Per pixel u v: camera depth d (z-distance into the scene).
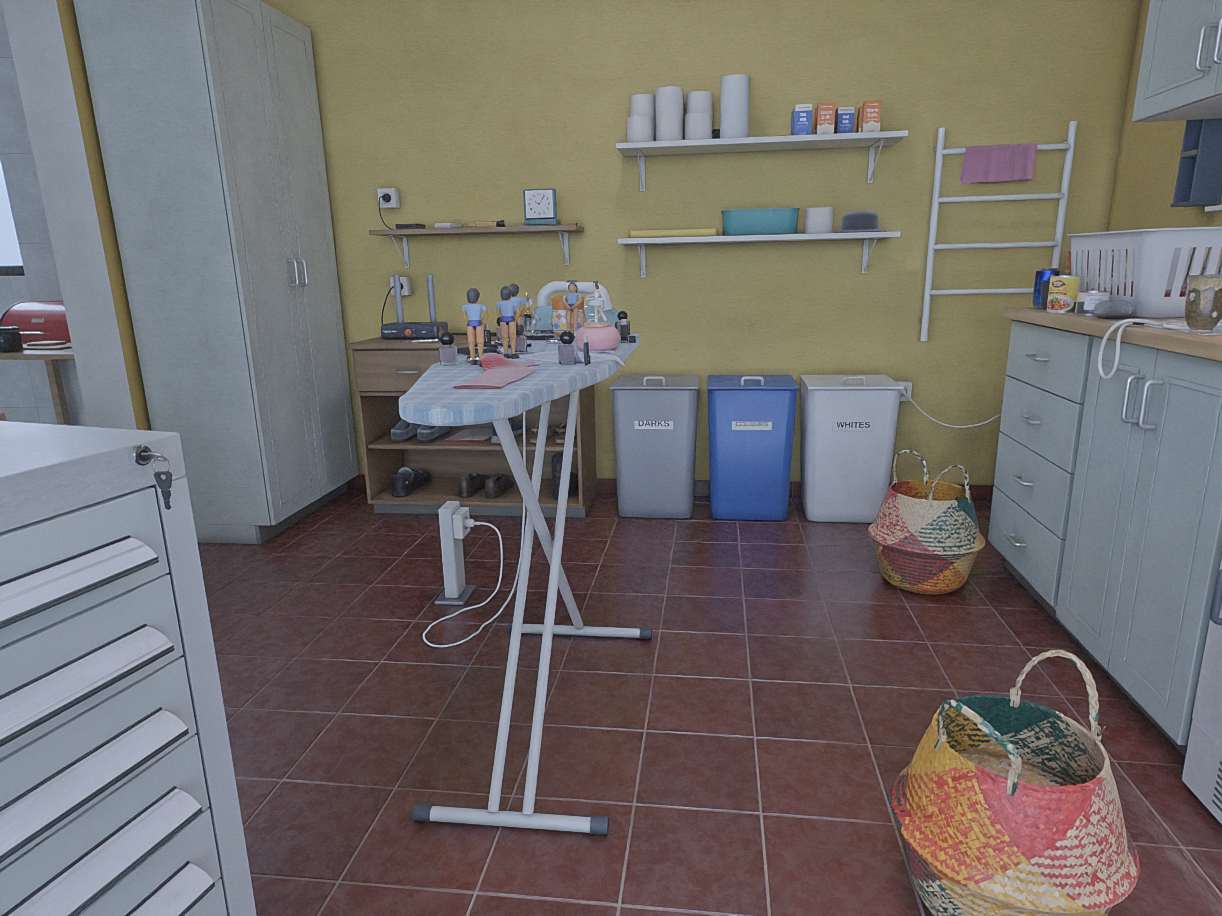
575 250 3.425
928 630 2.288
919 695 1.953
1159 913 1.308
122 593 0.811
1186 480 1.591
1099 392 1.950
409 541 3.109
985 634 2.259
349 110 3.399
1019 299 3.243
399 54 3.314
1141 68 2.311
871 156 3.173
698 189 3.295
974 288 3.255
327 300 3.478
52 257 3.751
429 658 2.184
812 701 1.936
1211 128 2.396
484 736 1.819
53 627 0.739
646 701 1.949
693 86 3.197
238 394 2.960
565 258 3.408
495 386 1.235
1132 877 1.155
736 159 3.246
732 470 3.219
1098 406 1.954
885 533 2.526
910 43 3.060
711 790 1.620
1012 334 2.519
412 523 3.324
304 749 1.787
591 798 1.603
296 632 2.357
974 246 3.122
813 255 3.303
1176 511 1.624
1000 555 2.844
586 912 1.325
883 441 3.105
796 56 3.122
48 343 3.321
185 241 2.833
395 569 2.826
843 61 3.105
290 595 2.623
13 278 3.805
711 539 3.062
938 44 3.048
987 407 3.369
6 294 3.831
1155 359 1.709
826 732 1.809
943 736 1.227
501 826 1.532
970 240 3.210
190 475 3.074
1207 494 1.524
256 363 2.948
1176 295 1.975
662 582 2.663
